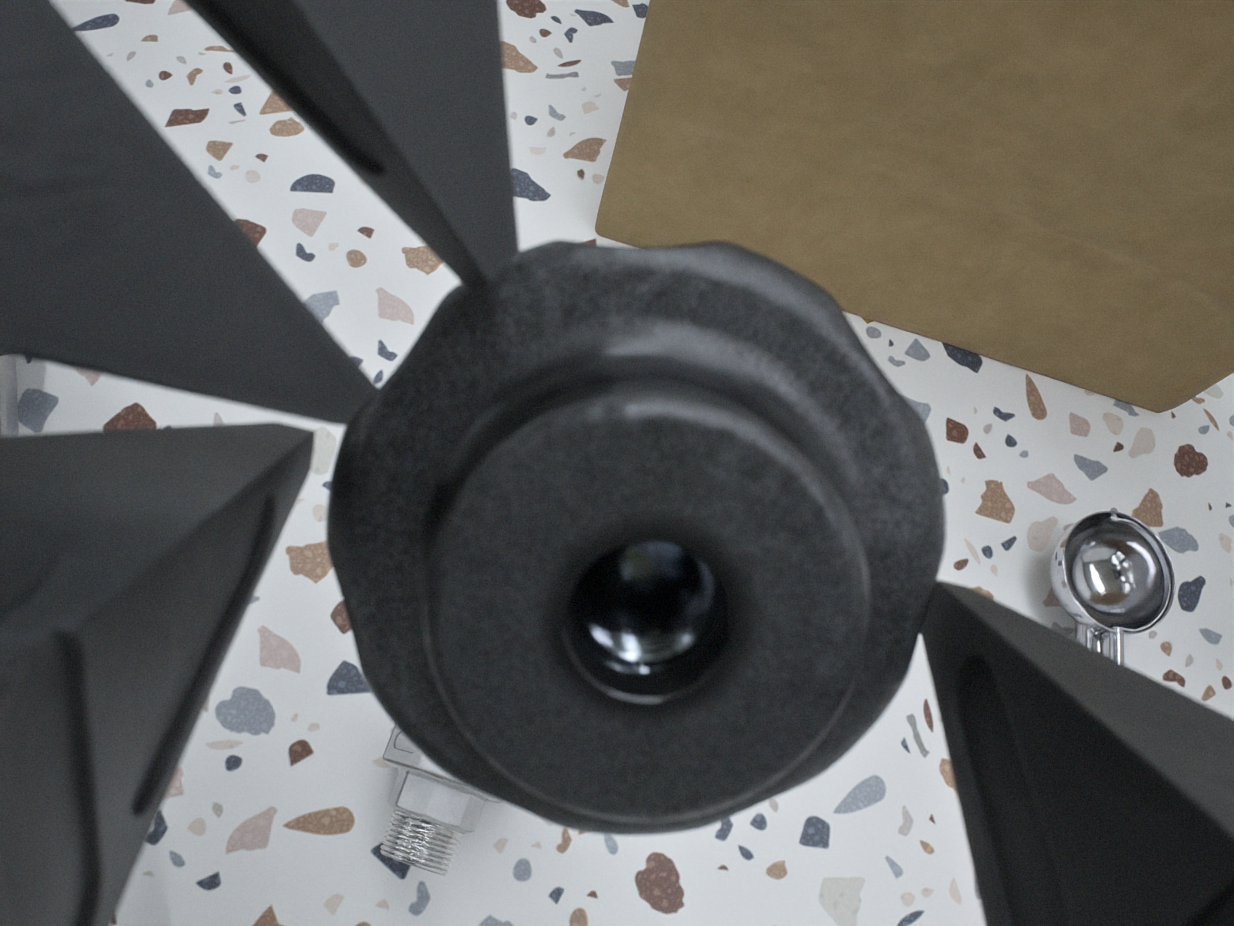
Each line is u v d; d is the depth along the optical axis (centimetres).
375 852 34.2
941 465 45.1
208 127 45.6
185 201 5.9
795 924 35.7
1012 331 45.8
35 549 5.1
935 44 30.7
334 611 37.5
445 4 6.7
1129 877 6.2
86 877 5.5
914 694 40.3
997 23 29.2
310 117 7.5
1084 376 47.4
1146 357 45.0
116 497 6.1
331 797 34.7
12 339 5.5
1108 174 34.1
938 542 9.1
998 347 47.1
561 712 7.2
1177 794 6.0
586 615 7.8
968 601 9.5
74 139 5.4
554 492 6.9
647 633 8.4
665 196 42.9
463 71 7.0
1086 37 28.4
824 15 31.1
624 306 8.7
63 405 38.8
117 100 5.5
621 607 8.9
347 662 36.8
